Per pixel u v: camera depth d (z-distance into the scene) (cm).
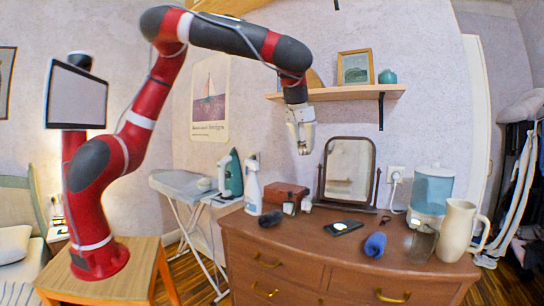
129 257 38.7
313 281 46.3
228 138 123.6
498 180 98.4
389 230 51.7
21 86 45.5
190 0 103.7
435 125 58.3
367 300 36.7
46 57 58.7
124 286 27.6
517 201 56.8
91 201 29.2
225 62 122.0
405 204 66.9
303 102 56.2
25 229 39.8
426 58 57.1
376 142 74.0
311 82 75.9
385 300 30.9
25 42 39.5
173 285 54.3
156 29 33.4
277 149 102.8
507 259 55.4
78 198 26.0
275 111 102.0
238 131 118.1
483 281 57.1
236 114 118.3
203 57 136.4
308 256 45.5
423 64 58.3
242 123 115.8
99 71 100.4
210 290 107.8
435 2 48.0
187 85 150.2
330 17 79.5
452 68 50.6
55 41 61.5
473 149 48.6
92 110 35.3
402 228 51.2
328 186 77.4
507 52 75.7
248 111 112.6
